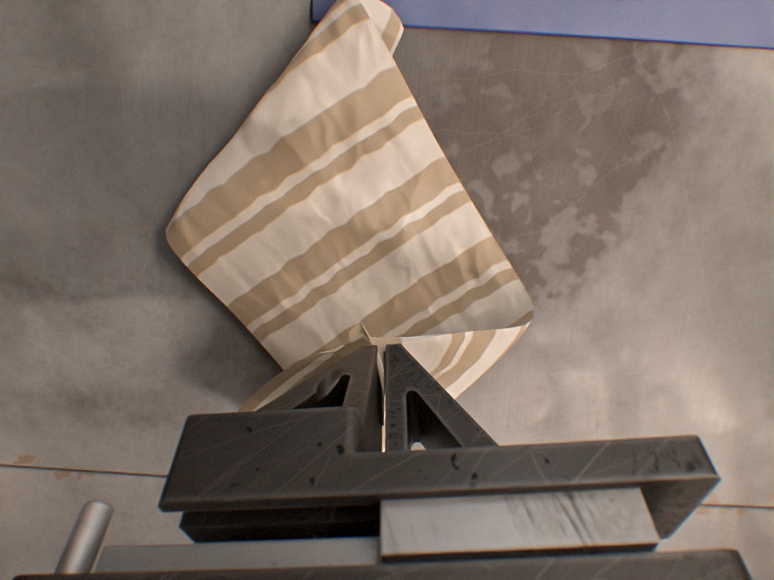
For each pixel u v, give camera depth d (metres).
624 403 0.232
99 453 0.237
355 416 0.084
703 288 0.216
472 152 0.199
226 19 0.185
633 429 0.235
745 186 0.204
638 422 0.234
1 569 0.257
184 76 0.190
